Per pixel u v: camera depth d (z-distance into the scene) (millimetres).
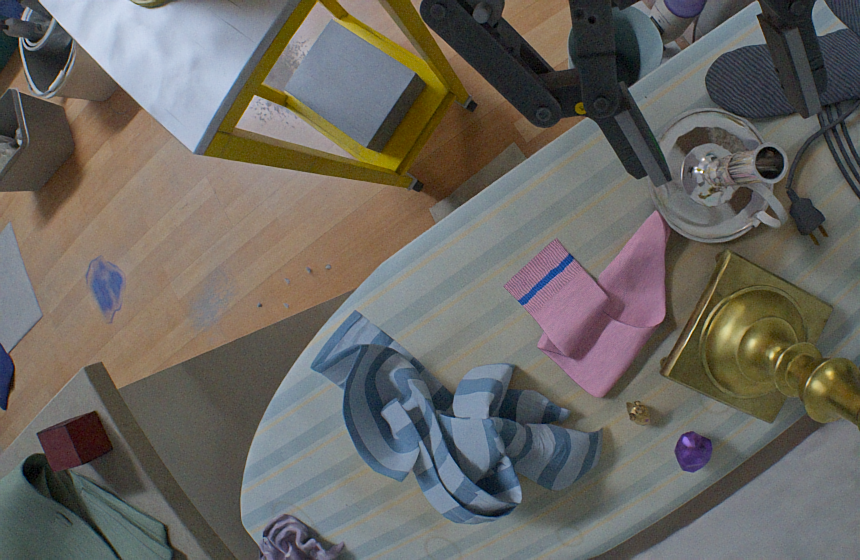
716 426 418
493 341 423
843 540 313
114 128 1341
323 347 416
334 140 1130
